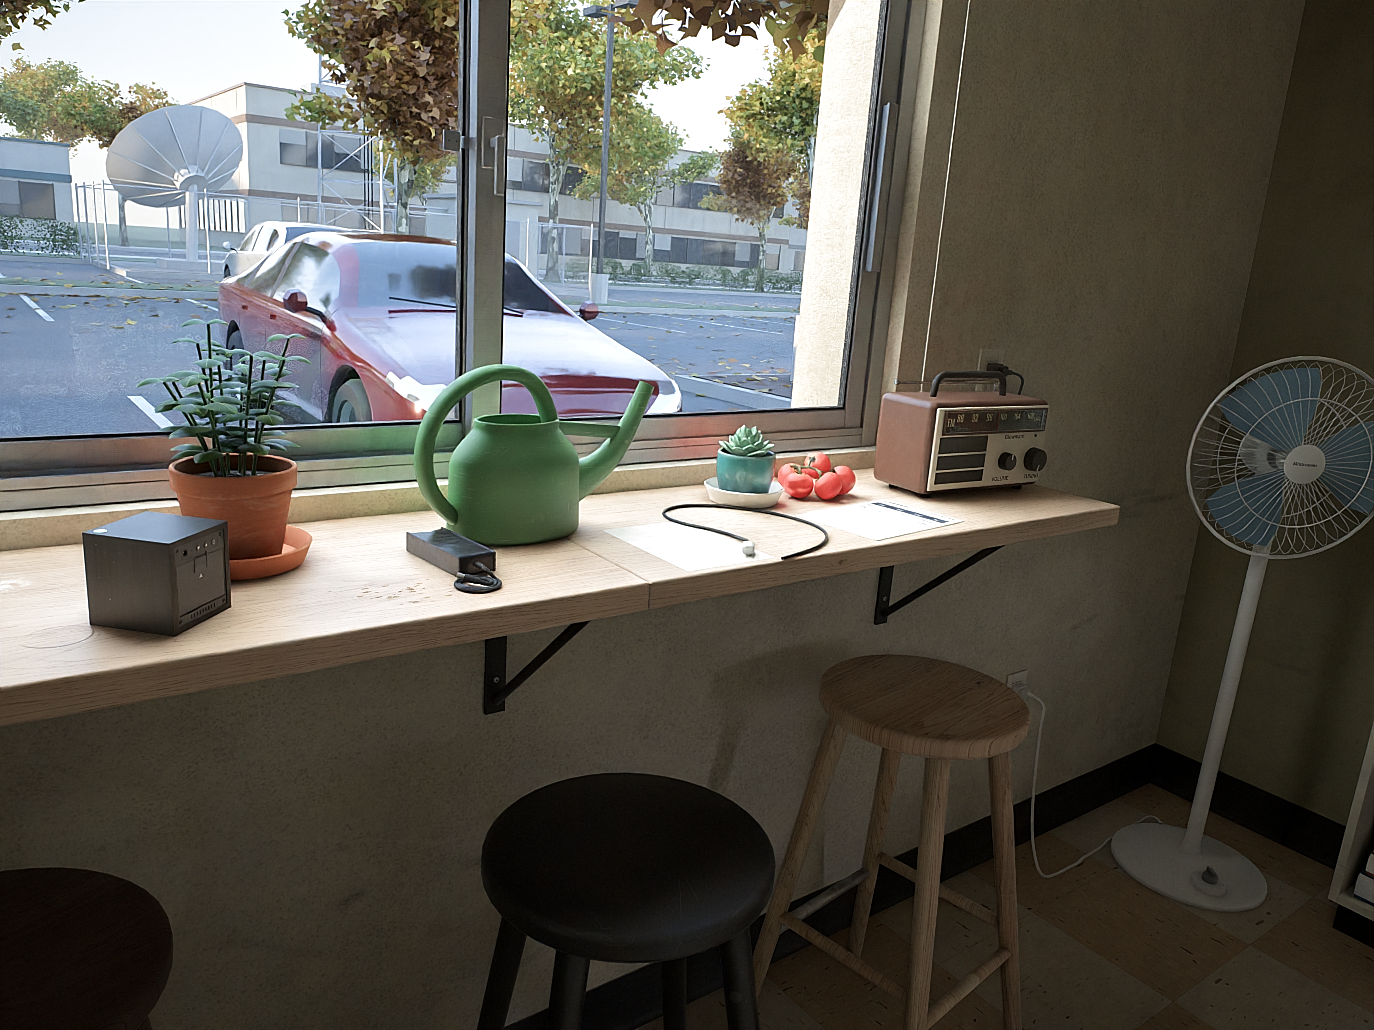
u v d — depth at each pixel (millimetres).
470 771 1391
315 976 1322
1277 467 2079
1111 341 2089
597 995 1640
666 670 1564
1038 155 1804
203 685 791
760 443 1385
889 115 1573
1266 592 2410
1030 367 1942
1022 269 1855
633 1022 1704
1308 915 2152
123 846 1134
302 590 942
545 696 1437
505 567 1052
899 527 1333
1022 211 1815
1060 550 2165
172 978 1206
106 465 1094
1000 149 1739
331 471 1204
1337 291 2229
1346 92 2180
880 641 1867
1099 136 1898
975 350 1830
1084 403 2084
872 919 2034
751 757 1730
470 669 1351
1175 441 2351
